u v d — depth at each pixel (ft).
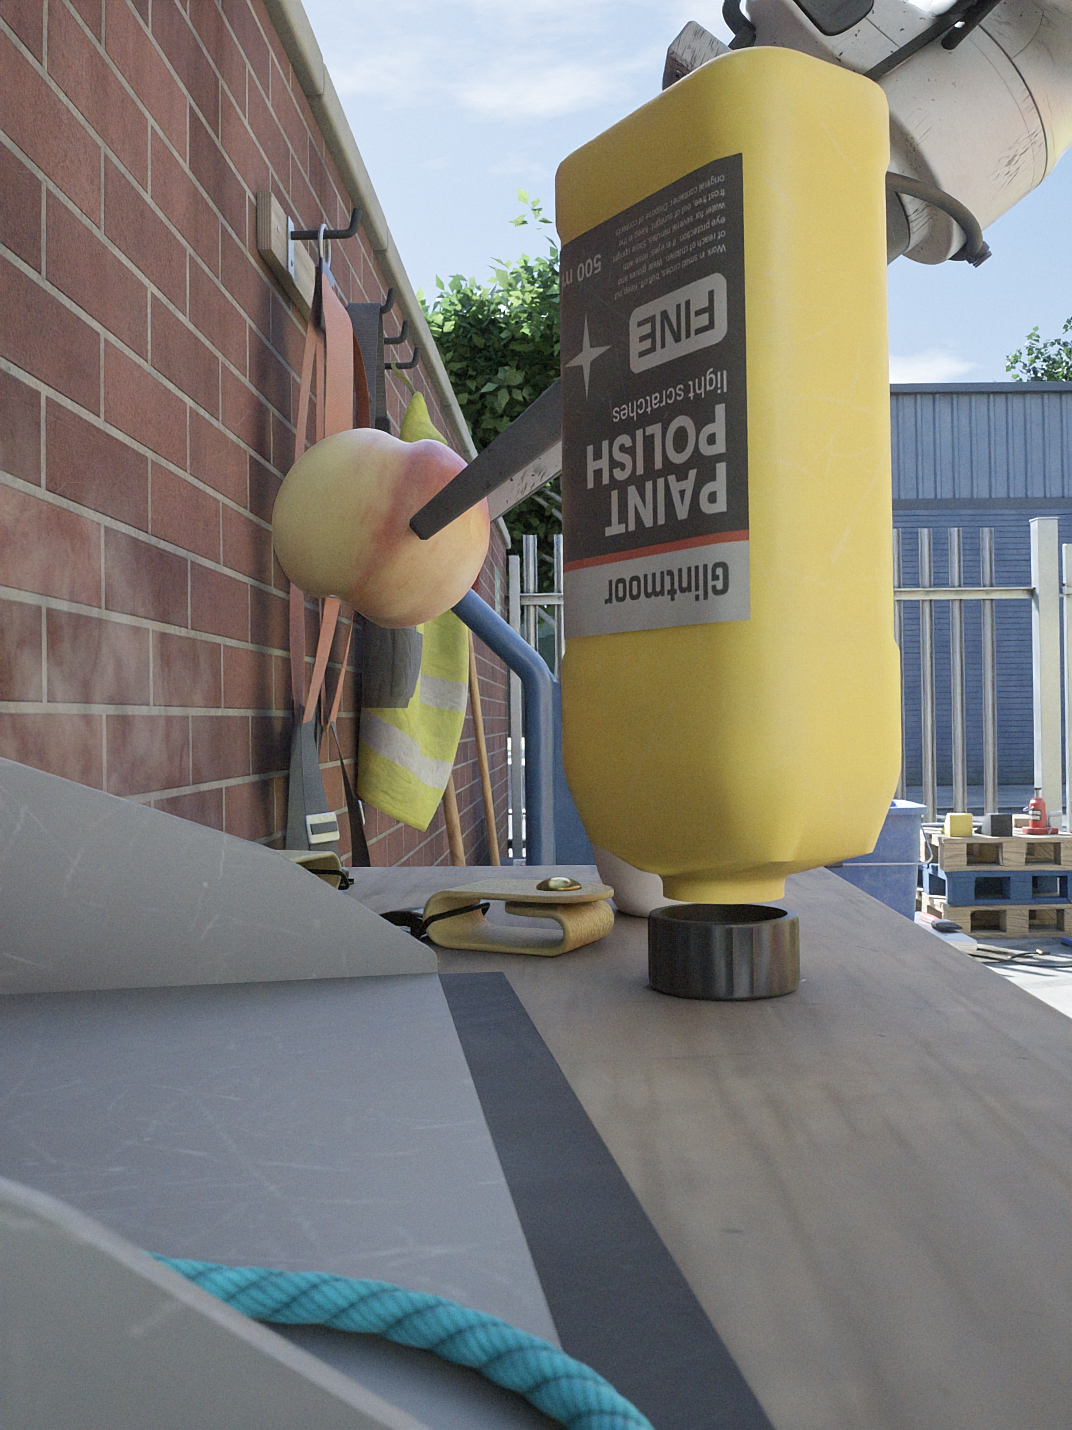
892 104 1.506
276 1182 0.548
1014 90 1.505
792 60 0.848
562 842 3.746
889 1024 0.848
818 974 1.017
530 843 3.479
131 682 3.509
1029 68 1.501
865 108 0.883
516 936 1.174
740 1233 0.506
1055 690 20.554
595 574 0.982
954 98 1.500
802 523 0.851
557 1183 0.550
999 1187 0.550
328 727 6.259
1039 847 19.129
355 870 1.773
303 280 5.495
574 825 3.745
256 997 0.923
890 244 1.601
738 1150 0.604
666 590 0.908
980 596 20.885
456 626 7.146
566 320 1.014
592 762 0.983
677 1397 0.372
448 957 1.112
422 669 7.222
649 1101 0.685
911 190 1.469
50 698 2.966
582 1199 0.531
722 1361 0.393
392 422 8.538
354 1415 0.260
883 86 1.513
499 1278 0.451
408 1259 0.468
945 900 18.520
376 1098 0.671
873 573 0.886
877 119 0.891
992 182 1.554
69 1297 0.256
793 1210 0.529
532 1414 0.361
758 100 0.845
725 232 0.857
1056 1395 0.378
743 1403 0.368
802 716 0.844
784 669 0.842
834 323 0.868
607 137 0.960
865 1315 0.433
